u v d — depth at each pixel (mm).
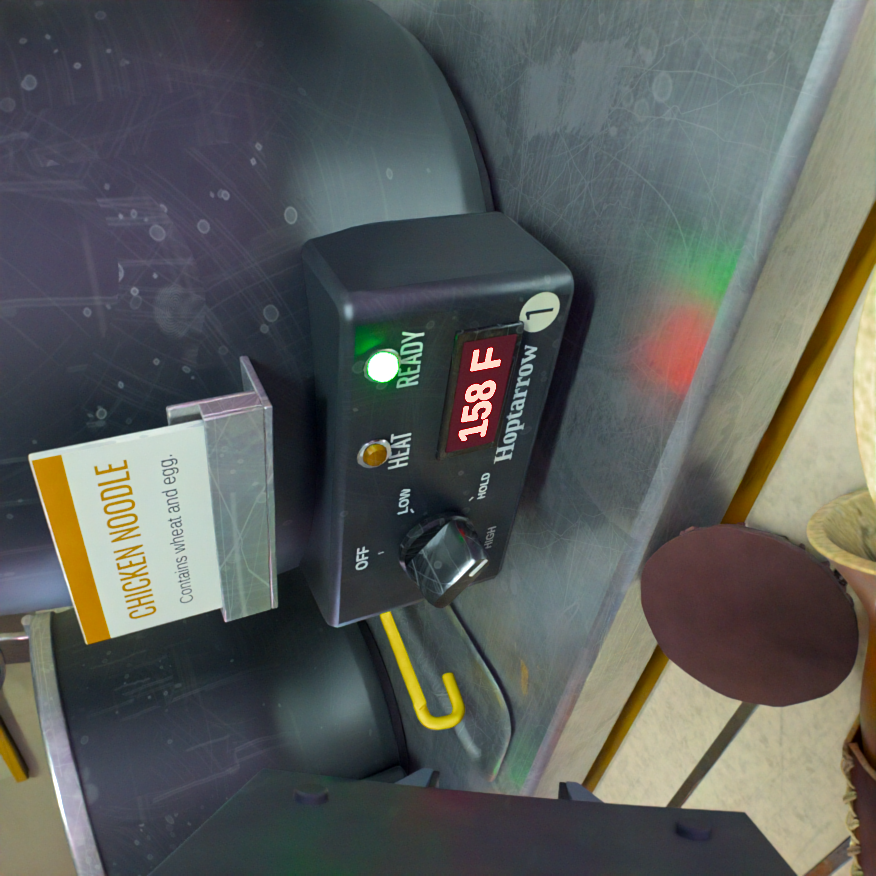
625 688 431
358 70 306
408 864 110
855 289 320
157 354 265
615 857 117
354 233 286
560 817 134
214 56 268
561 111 307
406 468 310
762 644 319
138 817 543
